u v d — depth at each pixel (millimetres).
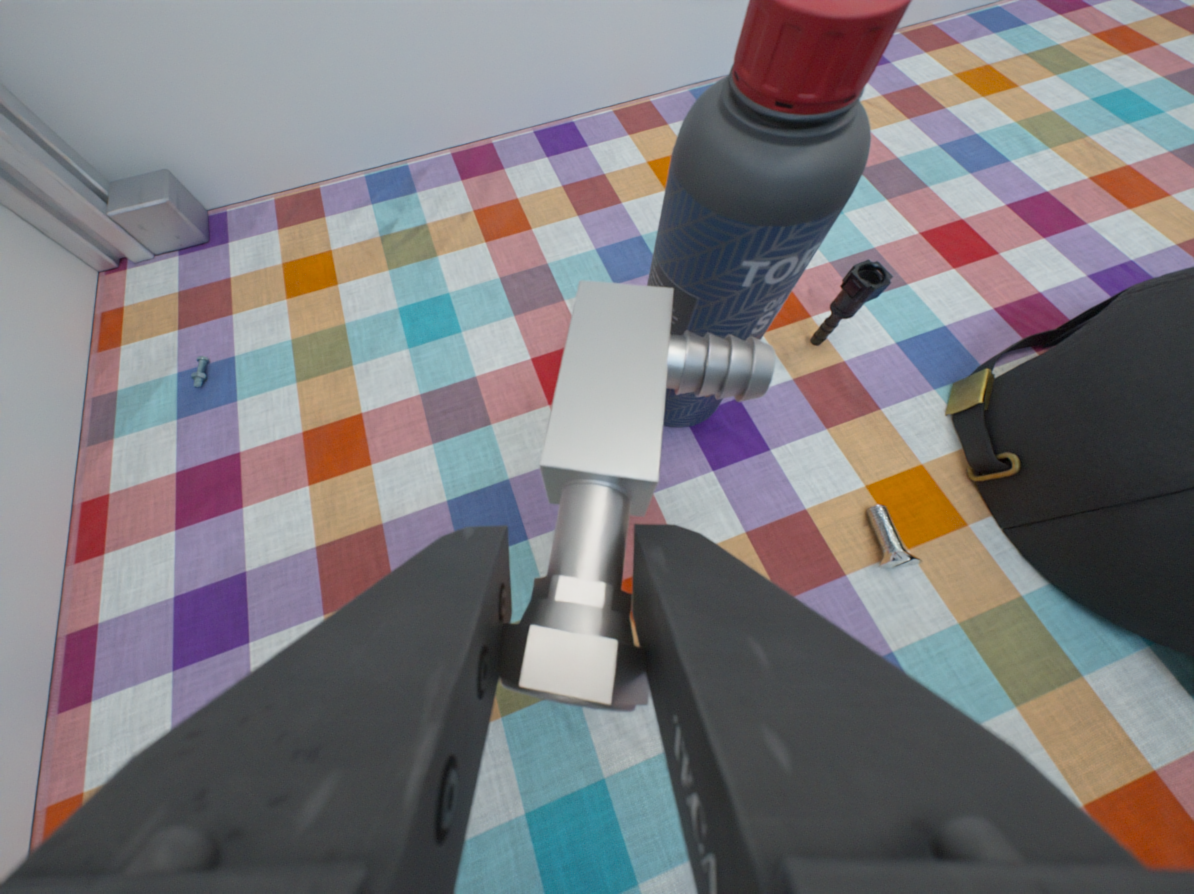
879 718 50
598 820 178
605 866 172
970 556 214
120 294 303
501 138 358
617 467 98
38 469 230
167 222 299
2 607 197
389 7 271
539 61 323
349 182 342
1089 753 181
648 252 302
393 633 65
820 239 129
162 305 297
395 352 275
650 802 179
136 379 273
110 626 215
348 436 252
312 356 276
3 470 215
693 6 327
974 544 216
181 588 221
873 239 299
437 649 62
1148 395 165
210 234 324
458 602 72
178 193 302
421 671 58
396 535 228
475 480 239
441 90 318
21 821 181
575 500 101
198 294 300
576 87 348
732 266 132
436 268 303
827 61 92
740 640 63
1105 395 177
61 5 229
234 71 272
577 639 81
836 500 227
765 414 249
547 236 311
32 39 235
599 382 110
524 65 322
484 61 312
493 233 314
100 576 225
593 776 184
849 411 248
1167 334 168
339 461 246
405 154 347
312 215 328
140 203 286
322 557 225
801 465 236
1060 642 198
